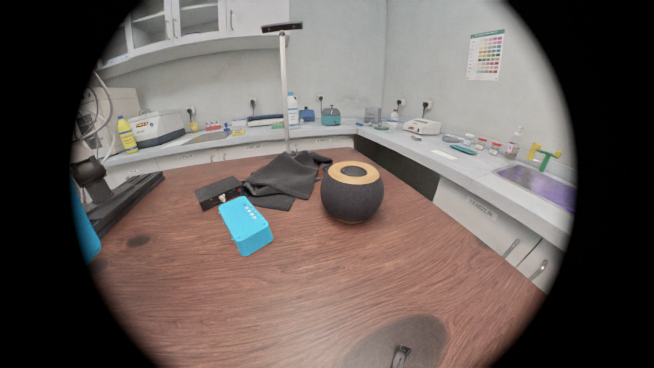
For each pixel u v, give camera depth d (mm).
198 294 174
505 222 288
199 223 311
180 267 207
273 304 179
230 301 174
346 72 1405
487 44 543
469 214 397
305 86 1372
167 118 870
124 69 715
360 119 1493
